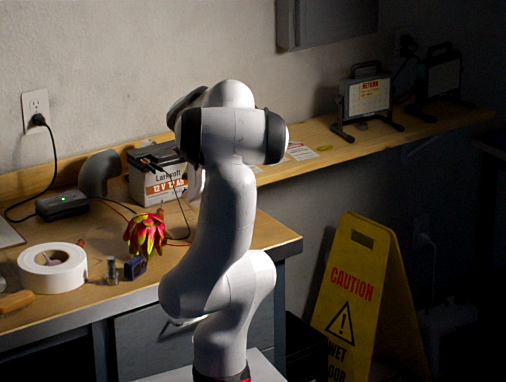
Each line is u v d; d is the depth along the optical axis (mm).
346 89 3544
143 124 3421
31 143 3246
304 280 3977
